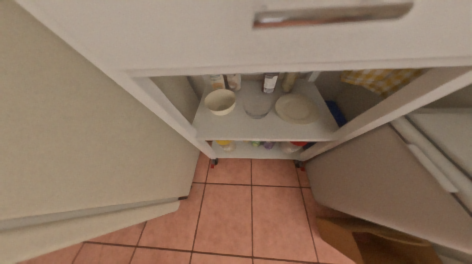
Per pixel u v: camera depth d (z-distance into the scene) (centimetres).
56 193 20.1
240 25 11.1
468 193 18.1
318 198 59.1
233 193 67.9
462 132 22.7
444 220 20.4
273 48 12.7
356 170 37.4
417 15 10.0
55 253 57.4
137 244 57.6
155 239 58.2
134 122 34.0
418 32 11.0
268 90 52.3
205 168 77.5
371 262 38.2
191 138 42.1
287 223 58.6
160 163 44.2
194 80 70.4
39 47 18.4
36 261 56.2
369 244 51.0
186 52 13.5
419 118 25.2
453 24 10.4
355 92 64.0
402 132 25.5
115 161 29.1
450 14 9.8
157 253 55.2
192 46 12.9
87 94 23.9
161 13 10.5
